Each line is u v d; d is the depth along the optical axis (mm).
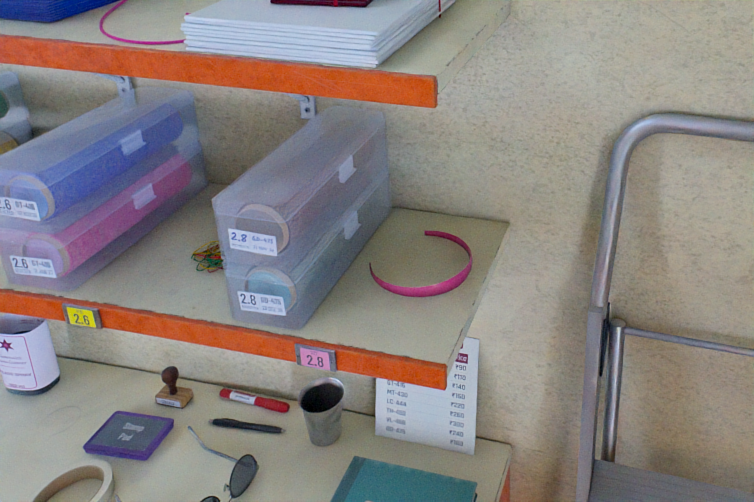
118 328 848
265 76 673
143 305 846
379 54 660
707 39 853
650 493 988
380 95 652
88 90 1103
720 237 944
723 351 976
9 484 1117
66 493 1095
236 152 1081
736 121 867
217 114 1063
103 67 713
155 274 900
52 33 740
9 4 768
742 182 909
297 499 1071
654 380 1054
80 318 851
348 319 824
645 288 1000
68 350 1335
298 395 1146
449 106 968
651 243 972
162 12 814
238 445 1157
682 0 843
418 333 803
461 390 1125
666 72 879
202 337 821
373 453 1143
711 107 882
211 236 976
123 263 920
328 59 666
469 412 1128
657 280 991
